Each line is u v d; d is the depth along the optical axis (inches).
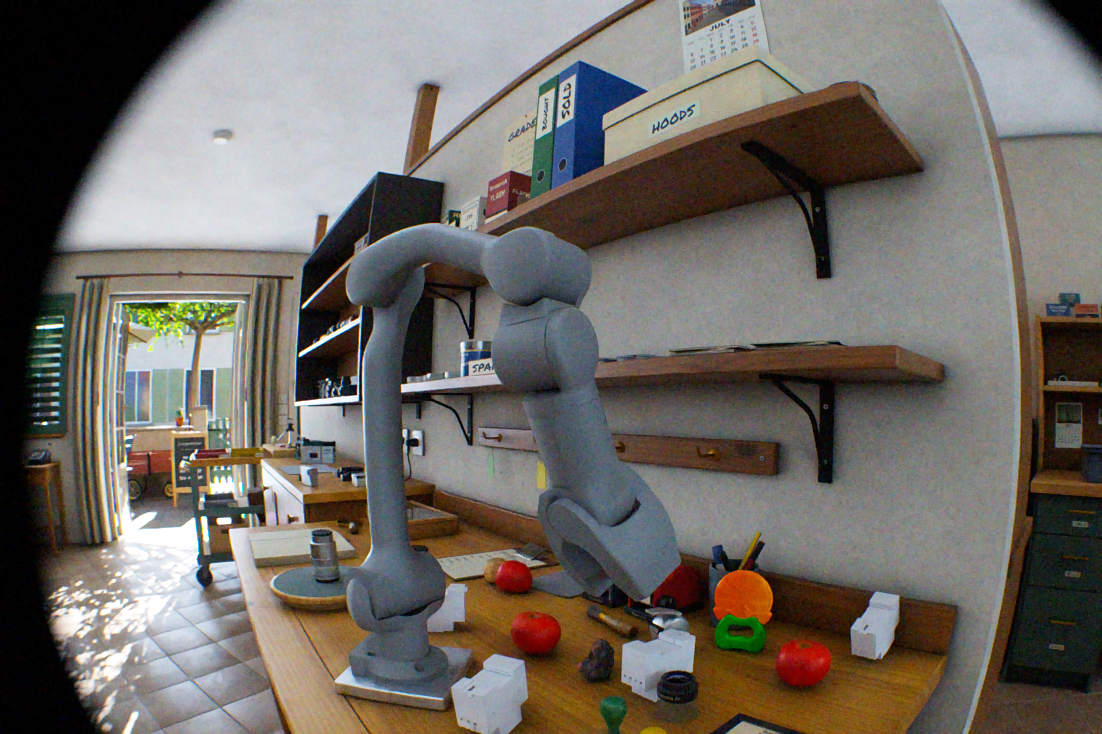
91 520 112.36
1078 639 57.80
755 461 32.92
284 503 68.82
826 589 29.38
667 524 20.40
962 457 24.39
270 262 160.40
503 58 72.51
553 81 33.96
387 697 20.21
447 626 29.03
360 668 21.19
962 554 24.31
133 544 122.22
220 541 107.59
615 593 34.68
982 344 23.27
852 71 26.32
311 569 34.83
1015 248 27.56
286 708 17.95
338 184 115.66
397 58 67.29
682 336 37.72
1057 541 62.31
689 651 23.58
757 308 33.24
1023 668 66.36
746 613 27.23
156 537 135.48
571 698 22.44
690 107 25.42
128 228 101.67
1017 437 23.77
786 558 32.31
